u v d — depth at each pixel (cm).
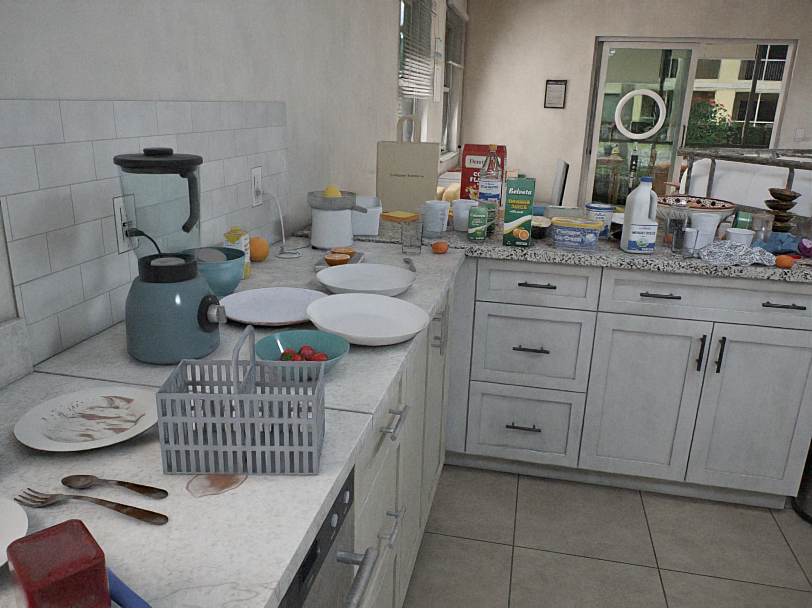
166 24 145.2
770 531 222.8
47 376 110.7
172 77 149.4
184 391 91.0
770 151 375.9
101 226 129.1
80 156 121.4
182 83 153.8
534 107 652.6
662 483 242.0
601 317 220.1
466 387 238.0
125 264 137.9
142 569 66.6
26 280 111.1
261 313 143.7
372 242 223.0
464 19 606.5
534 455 240.5
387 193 278.5
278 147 212.4
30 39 107.6
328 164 265.3
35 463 84.9
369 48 309.4
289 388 92.1
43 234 114.0
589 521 225.3
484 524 221.9
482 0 633.3
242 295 153.0
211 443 82.2
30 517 74.1
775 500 235.0
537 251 215.3
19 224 108.4
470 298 227.6
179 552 69.3
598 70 636.3
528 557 206.3
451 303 218.2
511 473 253.1
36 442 86.2
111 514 75.2
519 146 666.7
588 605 187.2
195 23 156.9
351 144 294.6
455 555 206.2
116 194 132.8
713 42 607.2
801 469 221.5
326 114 257.2
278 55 206.6
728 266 204.1
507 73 648.3
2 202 104.5
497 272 223.6
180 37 151.1
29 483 80.5
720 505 236.7
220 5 167.9
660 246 229.5
